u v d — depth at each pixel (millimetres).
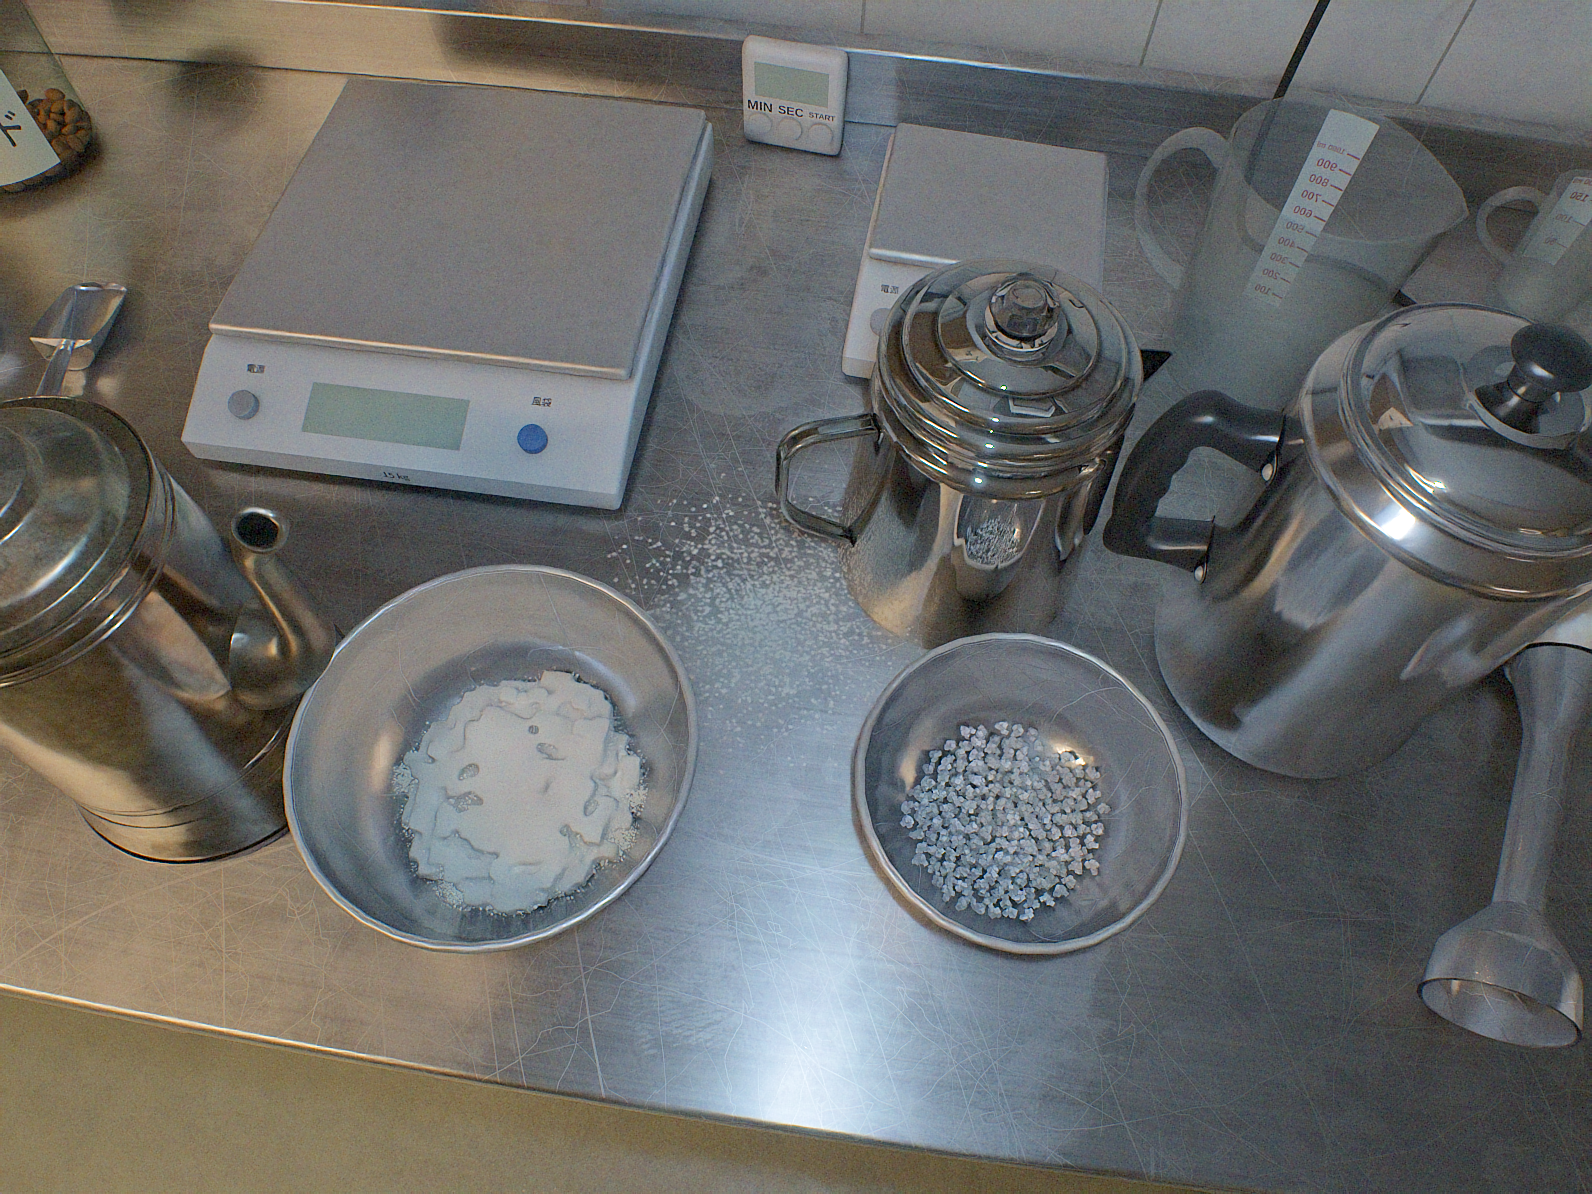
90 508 365
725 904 499
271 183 734
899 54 726
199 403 600
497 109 698
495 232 640
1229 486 625
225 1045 1236
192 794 458
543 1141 1198
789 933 494
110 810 456
